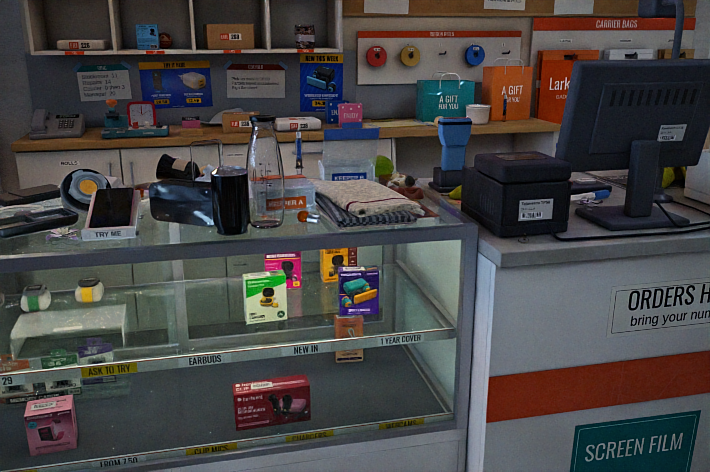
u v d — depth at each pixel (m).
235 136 2.671
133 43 2.861
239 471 1.322
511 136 3.373
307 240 1.217
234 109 3.002
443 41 3.149
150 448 1.343
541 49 3.269
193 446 1.301
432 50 3.150
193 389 1.563
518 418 1.334
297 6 2.968
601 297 1.301
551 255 1.225
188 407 1.489
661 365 1.377
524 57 3.283
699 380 1.412
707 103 1.357
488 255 1.255
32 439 1.309
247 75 3.003
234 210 1.185
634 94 1.302
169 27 2.875
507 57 3.242
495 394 1.305
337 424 1.423
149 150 2.626
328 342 1.318
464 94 3.034
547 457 1.384
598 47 3.333
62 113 2.877
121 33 2.809
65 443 1.333
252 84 3.019
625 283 1.304
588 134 1.330
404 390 1.557
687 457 1.472
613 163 1.377
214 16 2.903
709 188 1.503
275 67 3.020
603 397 1.367
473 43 3.184
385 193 1.338
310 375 1.625
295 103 3.087
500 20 3.204
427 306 1.501
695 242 1.289
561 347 1.313
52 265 1.128
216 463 1.305
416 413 1.463
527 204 1.269
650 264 1.304
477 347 1.338
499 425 1.333
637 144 1.328
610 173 1.860
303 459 1.347
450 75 3.121
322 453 1.353
